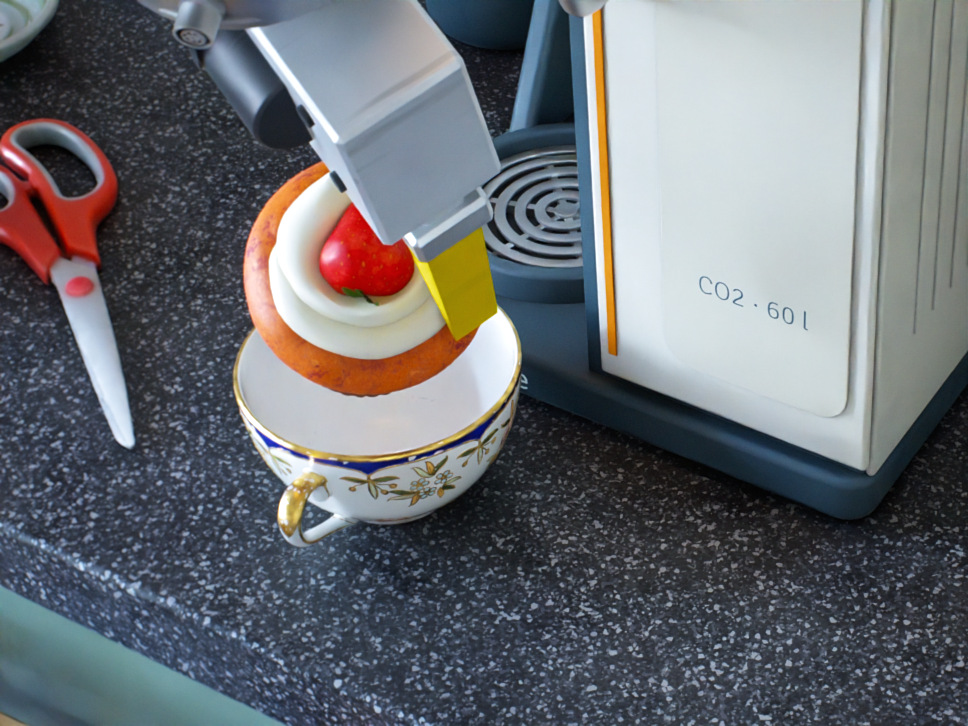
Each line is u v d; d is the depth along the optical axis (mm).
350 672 765
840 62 690
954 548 808
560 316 867
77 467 841
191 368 882
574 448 847
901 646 773
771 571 800
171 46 1051
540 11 926
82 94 1022
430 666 767
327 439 839
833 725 747
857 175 714
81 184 972
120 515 822
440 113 556
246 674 788
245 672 787
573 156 935
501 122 1005
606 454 845
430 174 574
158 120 1007
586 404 845
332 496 780
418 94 544
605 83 747
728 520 819
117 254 935
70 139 979
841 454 791
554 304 872
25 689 904
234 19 531
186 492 830
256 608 787
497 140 932
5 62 1042
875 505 811
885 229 730
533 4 1027
